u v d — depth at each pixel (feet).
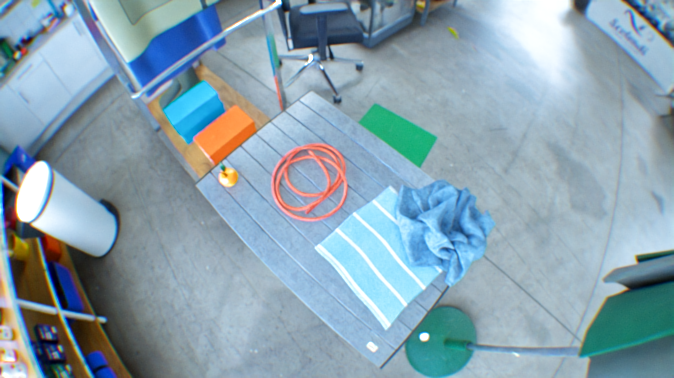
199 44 3.532
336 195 2.907
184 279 4.613
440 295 2.443
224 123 4.875
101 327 3.691
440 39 7.765
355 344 2.255
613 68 8.413
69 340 2.595
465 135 6.090
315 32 5.057
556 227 5.053
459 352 3.825
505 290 4.523
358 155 3.121
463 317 4.172
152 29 1.682
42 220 2.939
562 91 7.083
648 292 0.684
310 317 4.407
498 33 8.257
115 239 4.839
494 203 5.335
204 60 7.292
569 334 3.944
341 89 6.646
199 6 1.835
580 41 9.020
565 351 1.393
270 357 4.068
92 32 1.476
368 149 3.157
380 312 2.372
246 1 8.874
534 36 8.500
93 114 6.555
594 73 7.891
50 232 3.228
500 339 4.100
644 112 7.226
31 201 2.774
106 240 4.578
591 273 4.497
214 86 5.769
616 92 7.528
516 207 5.288
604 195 5.389
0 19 3.156
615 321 0.757
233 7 8.705
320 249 2.639
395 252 2.630
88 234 4.052
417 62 7.181
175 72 3.454
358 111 6.336
